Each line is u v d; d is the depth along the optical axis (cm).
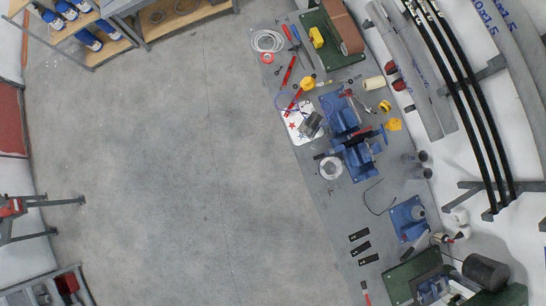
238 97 237.8
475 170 95.1
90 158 232.7
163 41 246.2
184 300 215.6
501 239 85.9
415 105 92.2
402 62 91.3
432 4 72.3
